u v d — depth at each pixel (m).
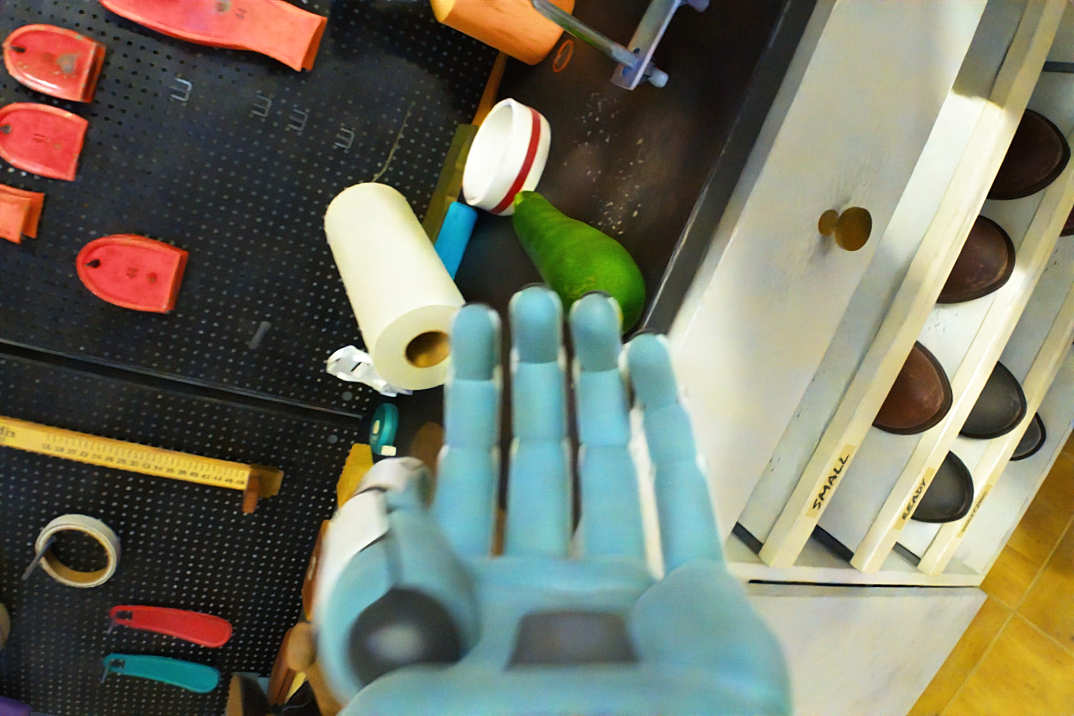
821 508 0.507
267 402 0.735
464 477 0.165
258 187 0.625
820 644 0.593
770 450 0.439
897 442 0.590
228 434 0.708
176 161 0.582
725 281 0.361
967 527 0.656
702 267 0.365
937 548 0.659
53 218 0.550
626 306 0.306
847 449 0.490
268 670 0.857
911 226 0.474
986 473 0.635
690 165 0.341
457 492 0.161
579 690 0.071
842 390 0.495
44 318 0.578
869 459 0.610
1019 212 0.534
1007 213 0.543
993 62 0.438
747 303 0.375
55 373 0.601
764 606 0.517
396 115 0.657
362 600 0.088
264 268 0.658
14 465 0.612
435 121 0.676
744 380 0.400
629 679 0.074
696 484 0.153
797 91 0.333
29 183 0.529
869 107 0.358
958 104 0.458
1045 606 0.795
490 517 0.162
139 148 0.563
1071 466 0.813
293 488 0.769
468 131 0.643
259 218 0.643
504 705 0.069
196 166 0.592
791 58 0.317
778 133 0.338
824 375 0.513
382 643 0.083
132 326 0.620
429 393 0.607
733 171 0.329
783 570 0.540
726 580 0.121
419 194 0.700
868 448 0.614
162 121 0.563
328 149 0.641
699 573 0.121
